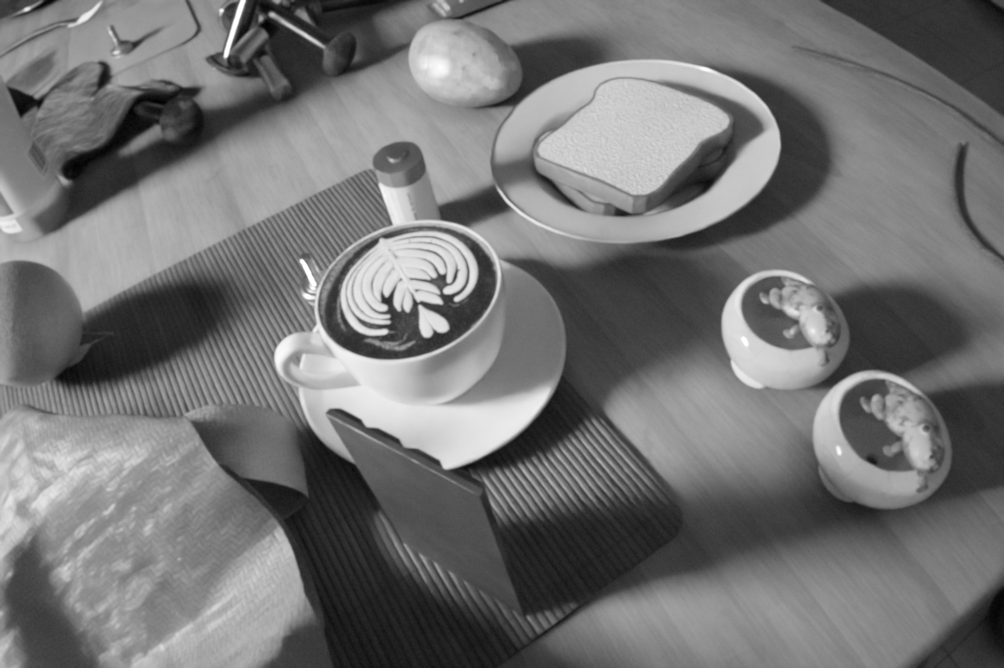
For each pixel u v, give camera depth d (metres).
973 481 0.335
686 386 0.394
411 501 0.289
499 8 0.693
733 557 0.332
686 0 0.654
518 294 0.437
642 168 0.467
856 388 0.349
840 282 0.425
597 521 0.350
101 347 0.475
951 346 0.385
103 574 0.329
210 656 0.307
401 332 0.352
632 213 0.459
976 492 0.331
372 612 0.337
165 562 0.332
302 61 0.683
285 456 0.375
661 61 0.559
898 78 0.541
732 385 0.391
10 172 0.520
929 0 1.977
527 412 0.379
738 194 0.456
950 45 1.818
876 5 1.976
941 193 0.458
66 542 0.330
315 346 0.364
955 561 0.312
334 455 0.395
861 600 0.310
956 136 0.491
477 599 0.334
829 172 0.485
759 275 0.379
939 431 0.304
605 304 0.440
